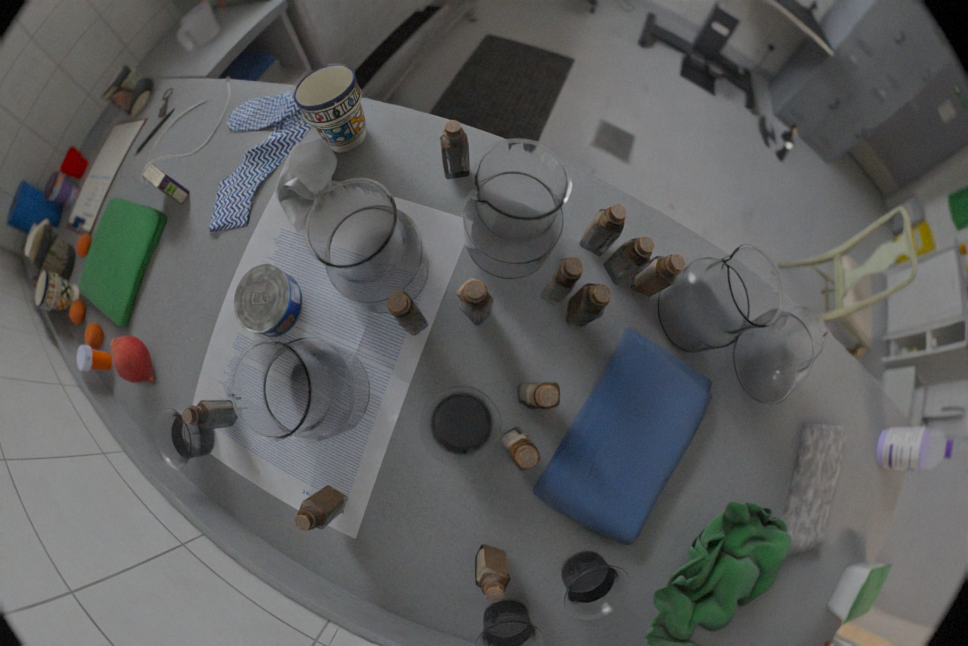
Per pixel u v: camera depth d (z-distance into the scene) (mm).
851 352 1044
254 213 450
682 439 380
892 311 1258
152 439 395
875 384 405
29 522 86
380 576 374
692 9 1485
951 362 624
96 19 269
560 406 410
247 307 389
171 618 166
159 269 439
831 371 412
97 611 95
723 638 339
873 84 693
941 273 725
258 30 563
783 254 1398
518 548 382
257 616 254
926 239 990
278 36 696
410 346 420
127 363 351
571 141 1468
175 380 411
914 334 997
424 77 1534
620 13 1676
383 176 456
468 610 367
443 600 369
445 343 421
